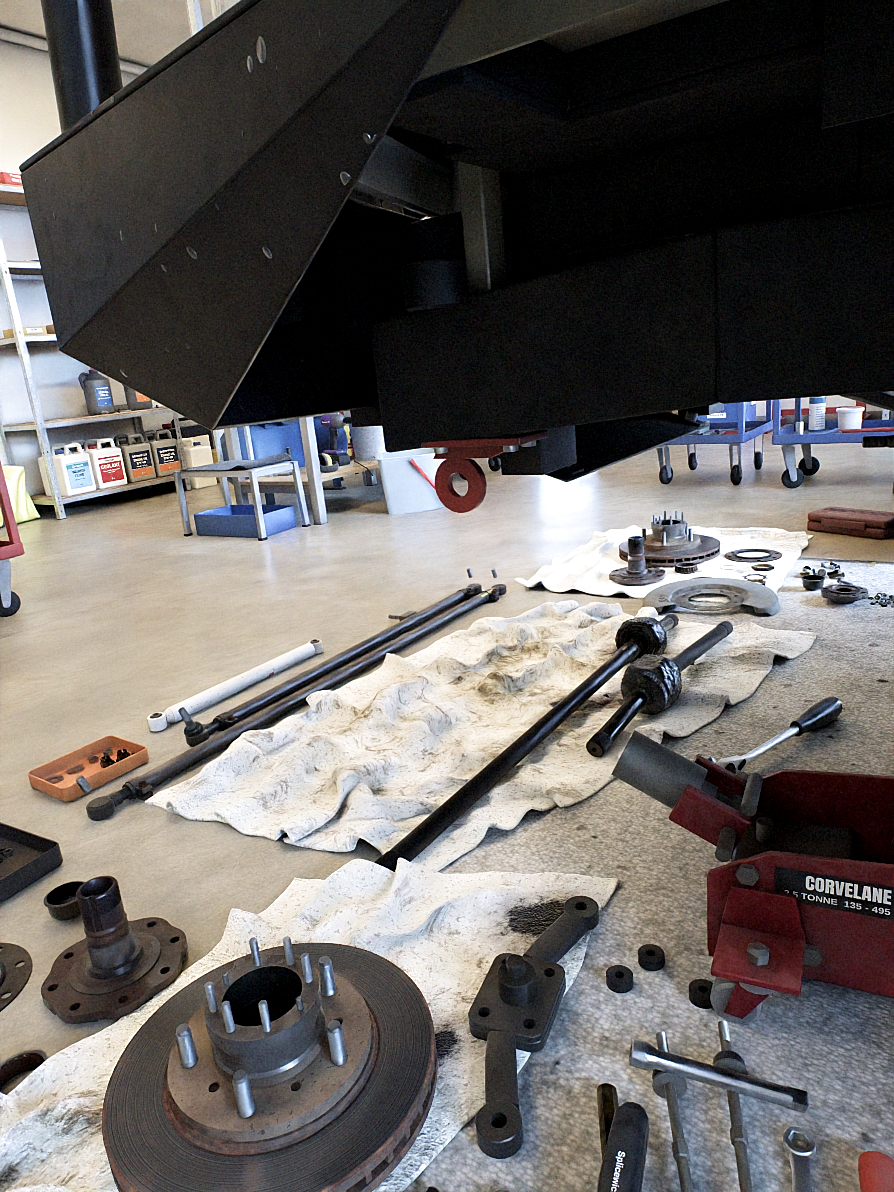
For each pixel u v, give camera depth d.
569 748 1.365
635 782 0.908
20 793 1.441
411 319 0.953
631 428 1.396
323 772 1.393
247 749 1.413
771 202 0.759
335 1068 0.732
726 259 0.747
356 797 1.224
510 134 0.698
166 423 5.690
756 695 1.525
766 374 0.766
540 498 3.807
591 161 0.831
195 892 1.109
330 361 1.089
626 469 4.414
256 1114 0.694
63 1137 0.745
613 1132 0.657
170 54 0.449
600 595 2.234
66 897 1.107
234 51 0.409
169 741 1.592
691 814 0.875
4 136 4.646
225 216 0.463
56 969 0.961
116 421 5.371
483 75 0.575
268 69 0.394
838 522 2.609
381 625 2.174
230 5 0.464
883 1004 0.812
